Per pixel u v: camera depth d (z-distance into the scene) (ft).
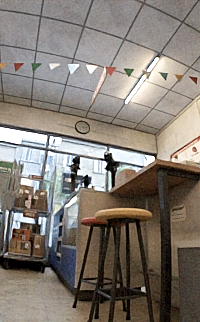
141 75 10.101
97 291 2.811
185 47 8.062
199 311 1.901
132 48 8.547
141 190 4.880
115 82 10.757
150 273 3.885
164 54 8.641
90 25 7.541
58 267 6.694
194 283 2.145
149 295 2.520
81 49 8.782
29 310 3.035
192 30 7.151
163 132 14.571
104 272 4.440
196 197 3.688
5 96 12.028
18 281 5.319
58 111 13.479
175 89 10.788
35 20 7.268
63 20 7.324
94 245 4.657
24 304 3.328
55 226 9.236
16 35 7.932
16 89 11.445
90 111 13.357
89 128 13.682
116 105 12.637
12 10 6.712
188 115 11.895
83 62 9.541
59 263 6.606
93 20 7.304
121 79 10.509
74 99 12.290
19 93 11.793
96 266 4.448
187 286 2.250
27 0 6.351
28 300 3.636
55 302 3.755
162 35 7.671
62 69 10.012
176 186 4.388
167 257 2.792
